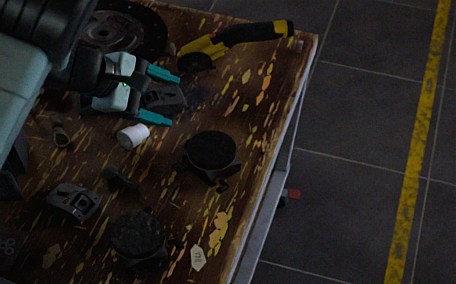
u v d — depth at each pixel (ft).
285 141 5.878
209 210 3.740
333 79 8.036
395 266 6.344
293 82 4.458
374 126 7.548
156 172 3.903
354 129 7.505
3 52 1.623
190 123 4.173
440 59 8.355
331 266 6.319
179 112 4.229
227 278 3.505
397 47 8.479
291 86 4.431
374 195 6.900
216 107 4.274
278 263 6.316
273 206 6.032
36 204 3.718
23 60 1.634
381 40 8.557
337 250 6.439
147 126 4.141
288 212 6.712
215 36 4.216
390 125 7.569
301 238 6.513
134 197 3.778
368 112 7.691
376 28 8.715
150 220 3.434
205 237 3.621
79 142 4.032
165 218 3.692
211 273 3.476
